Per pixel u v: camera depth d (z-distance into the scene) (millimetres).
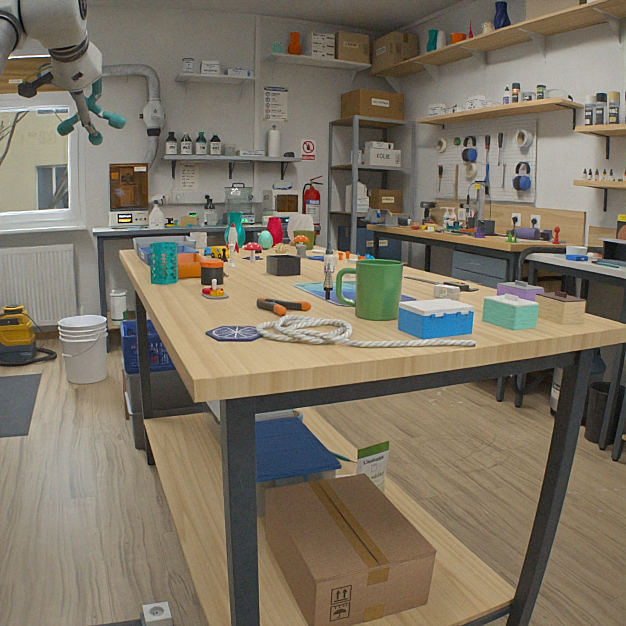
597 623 1235
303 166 4638
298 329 846
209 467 1773
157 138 4019
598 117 2502
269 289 1200
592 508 1824
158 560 1589
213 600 1138
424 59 3846
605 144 2668
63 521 1753
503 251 2829
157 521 1805
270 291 1175
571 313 902
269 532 1337
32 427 2507
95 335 3117
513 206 3425
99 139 858
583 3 2373
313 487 1358
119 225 3796
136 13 3831
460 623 1061
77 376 3136
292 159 4380
